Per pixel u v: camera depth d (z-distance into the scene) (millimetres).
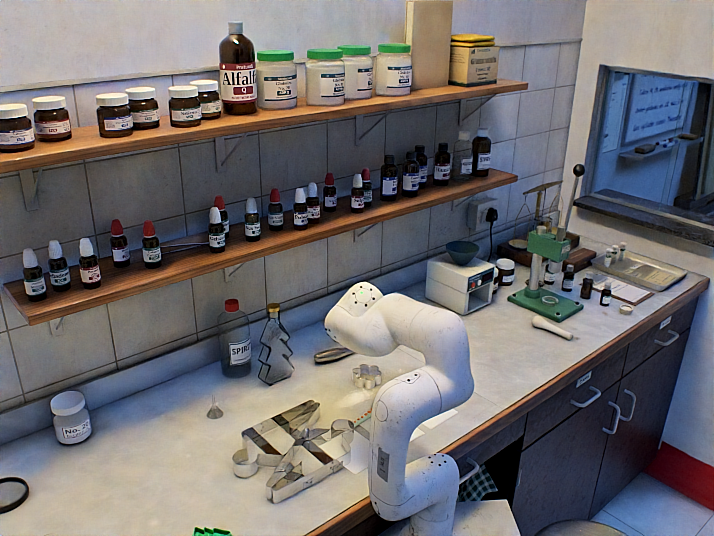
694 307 2101
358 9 1530
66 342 1315
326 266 1736
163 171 1337
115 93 1126
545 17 2017
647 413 2130
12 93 1100
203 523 1103
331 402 1430
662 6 1953
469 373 1023
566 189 2393
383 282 1890
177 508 1133
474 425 1359
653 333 1914
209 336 1554
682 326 2079
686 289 1973
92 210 1263
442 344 993
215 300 1531
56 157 1023
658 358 2020
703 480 2256
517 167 2177
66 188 1216
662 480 2388
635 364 1896
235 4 1321
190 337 1518
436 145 1871
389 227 1851
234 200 1476
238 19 1336
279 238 1412
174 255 1320
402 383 982
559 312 1795
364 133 1637
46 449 1269
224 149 1410
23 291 1161
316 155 1591
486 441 1423
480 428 1351
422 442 1308
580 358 1605
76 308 1128
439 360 1001
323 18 1474
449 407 1011
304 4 1429
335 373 1536
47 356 1297
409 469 1092
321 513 1129
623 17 2056
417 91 1603
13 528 1079
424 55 1602
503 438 1474
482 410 1407
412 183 1671
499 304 1871
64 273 1152
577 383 1649
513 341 1679
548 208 2396
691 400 2218
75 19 1128
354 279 1825
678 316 2020
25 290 1165
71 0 1113
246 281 1574
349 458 1240
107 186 1268
